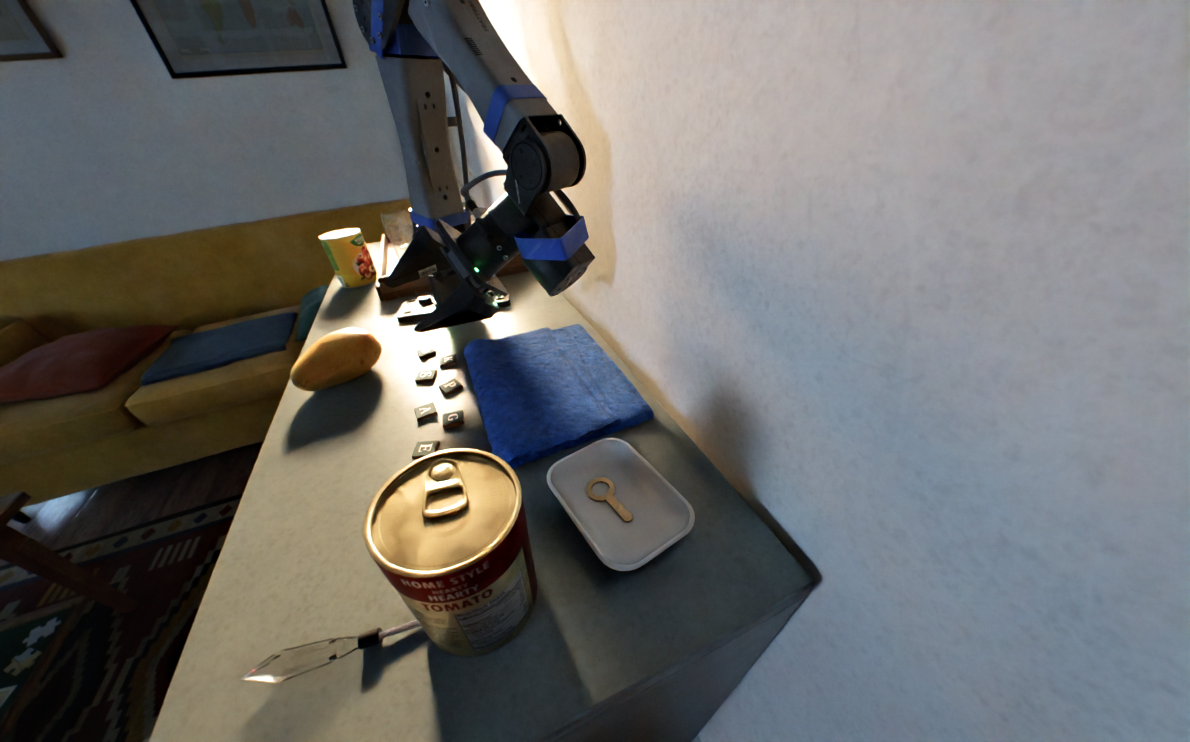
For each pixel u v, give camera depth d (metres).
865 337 0.191
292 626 0.248
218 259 1.522
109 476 1.229
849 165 0.173
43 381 1.088
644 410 0.402
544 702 0.213
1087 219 0.110
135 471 1.255
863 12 0.148
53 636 0.824
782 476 0.282
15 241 1.356
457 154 1.783
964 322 0.149
